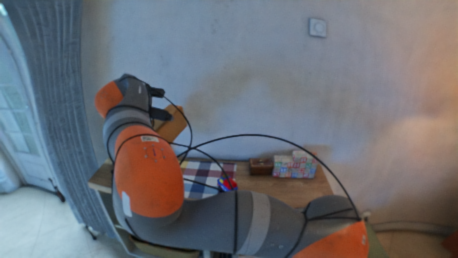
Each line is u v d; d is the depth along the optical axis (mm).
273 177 1040
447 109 941
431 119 975
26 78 1222
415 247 1235
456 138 1008
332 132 1083
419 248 1231
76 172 1166
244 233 332
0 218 1391
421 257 1178
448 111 945
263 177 1041
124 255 1261
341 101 1015
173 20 943
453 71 859
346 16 845
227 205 360
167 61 1021
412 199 1239
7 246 1194
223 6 902
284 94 1033
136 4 916
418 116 978
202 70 1025
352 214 369
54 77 921
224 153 1183
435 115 962
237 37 953
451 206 1230
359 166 1150
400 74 903
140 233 336
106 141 440
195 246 353
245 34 944
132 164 308
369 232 1041
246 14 908
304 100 1035
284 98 1041
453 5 753
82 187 1215
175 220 359
